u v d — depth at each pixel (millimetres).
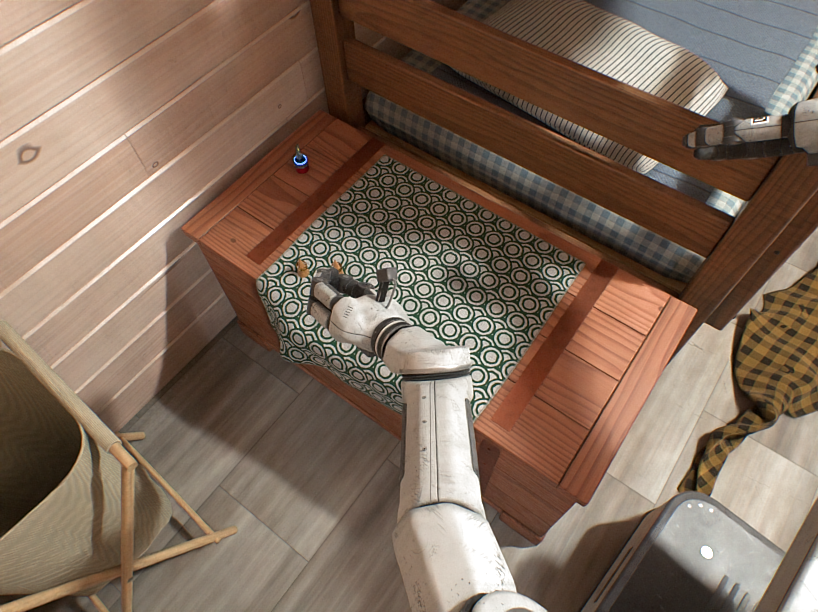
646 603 1131
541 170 1277
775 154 838
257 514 1472
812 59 1579
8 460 1180
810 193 928
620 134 1087
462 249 1268
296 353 1215
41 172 1031
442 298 1205
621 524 1452
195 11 1118
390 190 1356
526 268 1241
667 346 1145
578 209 1387
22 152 986
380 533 1446
